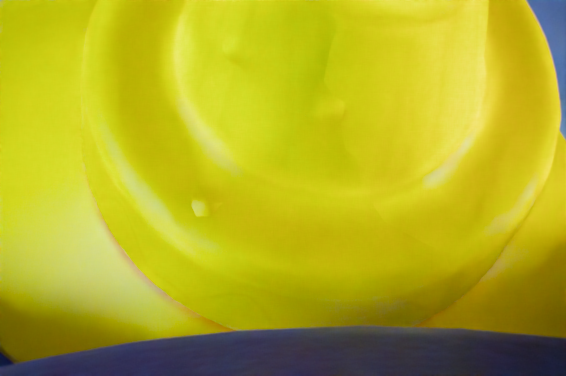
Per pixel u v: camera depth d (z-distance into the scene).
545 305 0.150
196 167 0.128
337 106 0.120
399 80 0.119
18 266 0.146
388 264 0.127
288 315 0.130
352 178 0.127
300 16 0.115
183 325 0.138
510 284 0.146
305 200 0.128
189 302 0.135
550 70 0.138
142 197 0.128
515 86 0.136
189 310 0.138
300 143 0.124
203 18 0.126
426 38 0.116
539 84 0.137
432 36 0.116
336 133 0.123
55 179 0.145
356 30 0.114
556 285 0.152
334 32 0.115
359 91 0.119
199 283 0.130
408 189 0.129
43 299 0.144
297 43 0.117
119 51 0.133
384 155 0.125
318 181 0.127
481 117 0.134
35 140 0.148
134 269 0.139
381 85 0.119
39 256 0.144
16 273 0.146
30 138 0.149
